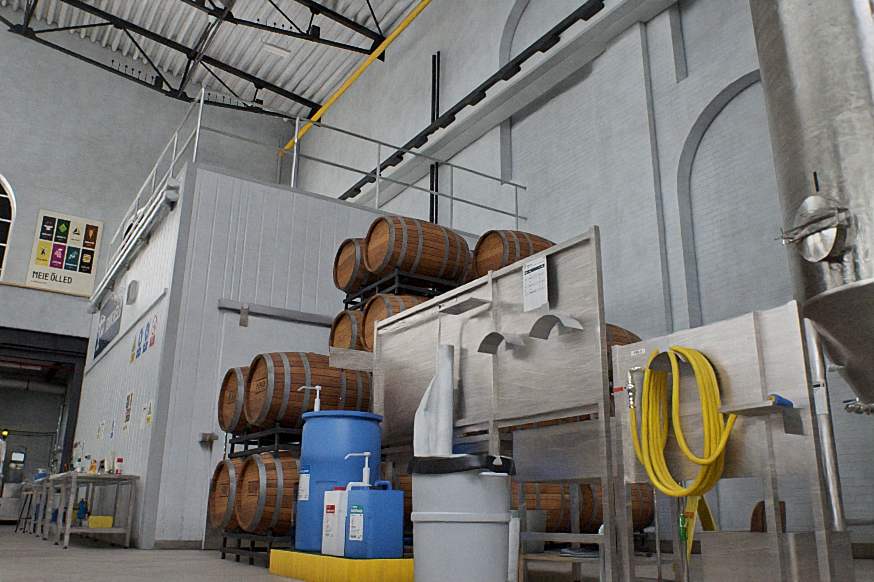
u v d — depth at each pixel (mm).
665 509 8401
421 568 2650
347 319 7739
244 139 9398
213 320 8515
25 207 17389
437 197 14196
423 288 7239
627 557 3376
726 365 3154
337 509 4428
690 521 5525
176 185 8921
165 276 8742
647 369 3324
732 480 8151
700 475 3028
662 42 9905
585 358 3869
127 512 8375
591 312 3891
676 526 3816
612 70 10486
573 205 10917
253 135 21290
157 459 7794
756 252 8399
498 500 2692
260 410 5869
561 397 3974
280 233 9265
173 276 8374
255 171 21045
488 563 2607
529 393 4208
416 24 16616
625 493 3458
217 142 20605
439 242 7366
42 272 17240
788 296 7958
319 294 9360
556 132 11969
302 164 21568
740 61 8732
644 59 10021
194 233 8642
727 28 9298
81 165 18365
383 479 6494
